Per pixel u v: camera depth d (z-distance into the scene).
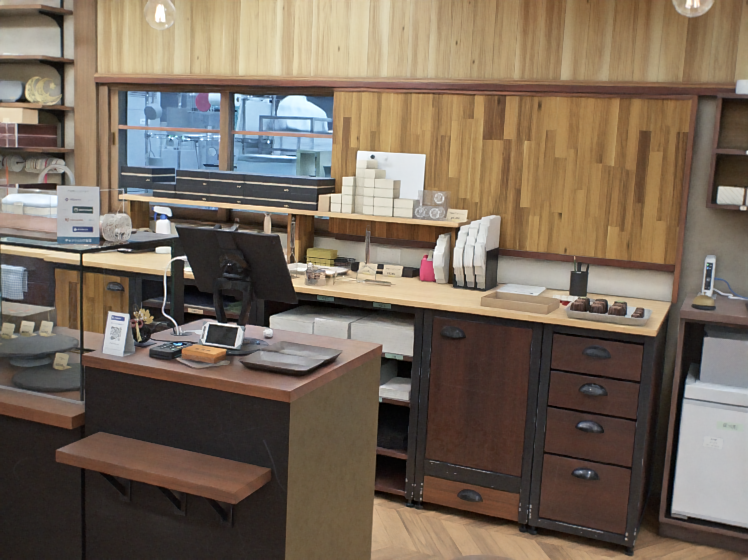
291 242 3.758
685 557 3.181
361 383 2.292
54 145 4.752
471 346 3.317
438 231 3.934
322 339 2.421
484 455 3.351
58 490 2.228
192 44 4.349
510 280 3.863
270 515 1.984
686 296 3.455
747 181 3.427
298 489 2.009
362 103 4.003
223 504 2.027
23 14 4.699
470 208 3.861
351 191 3.873
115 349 2.148
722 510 3.207
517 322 3.231
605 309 3.198
